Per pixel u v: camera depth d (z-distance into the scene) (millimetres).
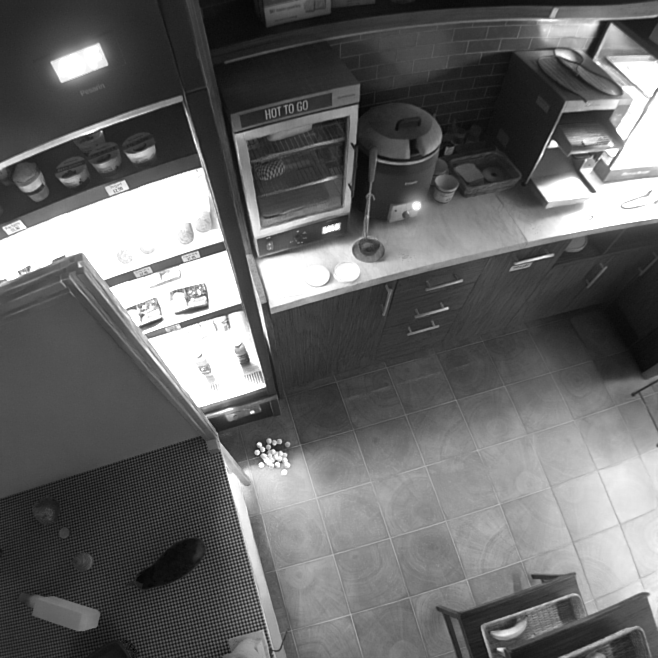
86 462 1322
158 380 889
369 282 1420
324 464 2152
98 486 1379
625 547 1825
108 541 1318
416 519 2012
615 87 1079
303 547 2042
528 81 1179
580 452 1994
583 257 1617
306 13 894
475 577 1895
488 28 1100
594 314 2206
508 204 1442
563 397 2090
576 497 1933
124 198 1398
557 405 2082
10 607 1292
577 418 2047
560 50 1163
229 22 944
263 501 2136
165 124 1074
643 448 1949
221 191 824
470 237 1415
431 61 1211
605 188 1421
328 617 1931
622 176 1404
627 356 2105
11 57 477
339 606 1939
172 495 1337
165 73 572
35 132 599
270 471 2178
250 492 2158
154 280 1610
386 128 1168
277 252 1492
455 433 2112
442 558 1941
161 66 560
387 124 1167
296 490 2131
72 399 925
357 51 1148
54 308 639
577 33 1109
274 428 2245
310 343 1785
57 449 1161
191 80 593
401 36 1114
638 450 1950
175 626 1215
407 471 2088
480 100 1387
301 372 2042
